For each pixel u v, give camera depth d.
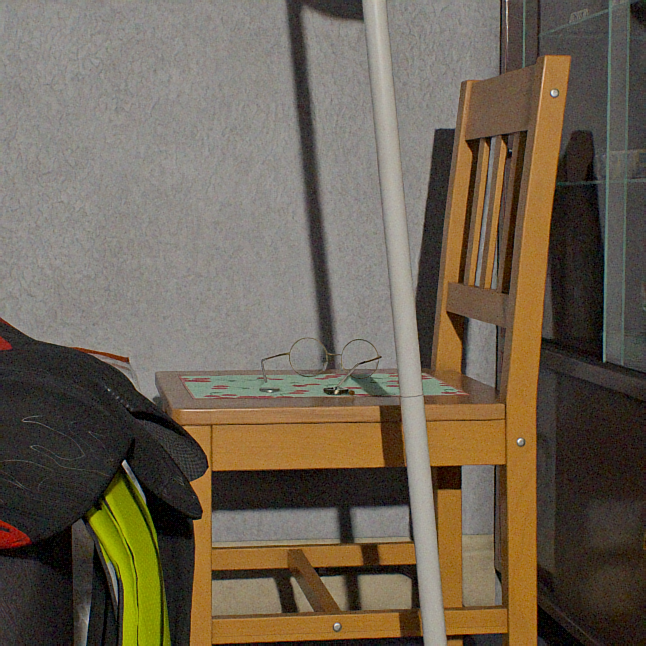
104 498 0.875
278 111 2.549
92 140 2.507
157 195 2.530
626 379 2.001
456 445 1.883
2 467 0.819
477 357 2.631
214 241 2.549
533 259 1.874
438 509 2.269
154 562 0.911
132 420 0.955
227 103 2.536
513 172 1.979
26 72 2.484
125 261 2.530
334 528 2.616
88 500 0.825
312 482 2.604
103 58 2.500
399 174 1.633
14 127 2.487
